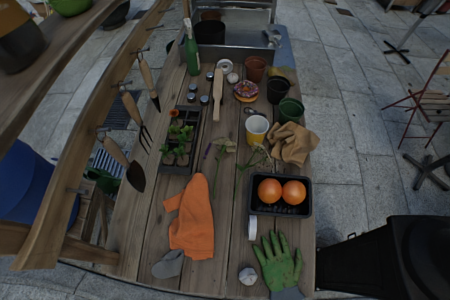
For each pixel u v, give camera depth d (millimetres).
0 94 207
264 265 566
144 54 2520
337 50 2529
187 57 902
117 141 1855
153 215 667
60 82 2381
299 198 620
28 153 695
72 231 936
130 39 549
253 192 671
